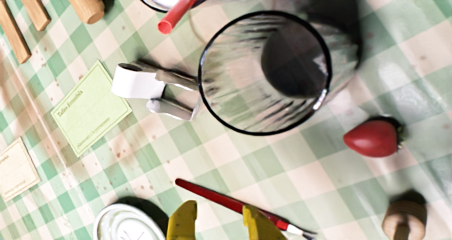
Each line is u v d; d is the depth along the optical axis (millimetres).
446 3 214
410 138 238
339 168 269
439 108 226
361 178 261
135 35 359
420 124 233
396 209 240
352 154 261
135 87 335
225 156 325
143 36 353
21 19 464
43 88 466
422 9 221
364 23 241
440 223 238
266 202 310
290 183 294
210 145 332
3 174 568
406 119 237
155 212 391
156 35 343
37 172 513
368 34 241
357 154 259
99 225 425
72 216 484
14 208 574
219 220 343
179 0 208
